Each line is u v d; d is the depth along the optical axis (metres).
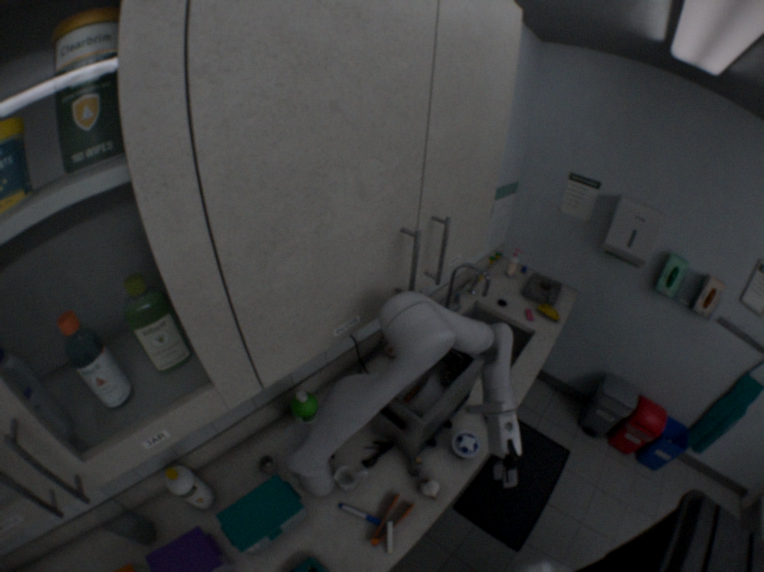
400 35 0.300
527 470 1.589
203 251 0.261
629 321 1.555
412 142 0.418
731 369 1.034
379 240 0.467
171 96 0.170
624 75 1.006
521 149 1.585
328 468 0.681
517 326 1.479
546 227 1.755
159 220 0.213
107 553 0.374
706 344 1.170
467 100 0.468
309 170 0.314
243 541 0.517
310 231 0.356
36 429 0.139
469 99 0.471
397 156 0.409
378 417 0.877
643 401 1.485
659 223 1.143
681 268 1.155
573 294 1.714
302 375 0.970
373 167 0.385
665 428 1.474
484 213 0.738
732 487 0.955
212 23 0.157
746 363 0.932
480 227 0.756
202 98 0.192
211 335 0.306
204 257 0.264
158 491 0.624
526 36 1.075
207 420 0.346
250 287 0.324
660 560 0.314
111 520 0.478
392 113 0.361
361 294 0.494
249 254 0.304
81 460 0.195
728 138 0.708
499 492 1.480
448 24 0.342
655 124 1.018
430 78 0.377
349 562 0.581
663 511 1.120
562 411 1.967
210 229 0.260
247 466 0.783
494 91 0.519
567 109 1.336
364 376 0.477
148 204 0.199
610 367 1.752
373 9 0.253
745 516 0.642
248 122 0.235
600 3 0.526
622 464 1.526
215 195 0.246
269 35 0.200
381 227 0.456
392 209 0.456
